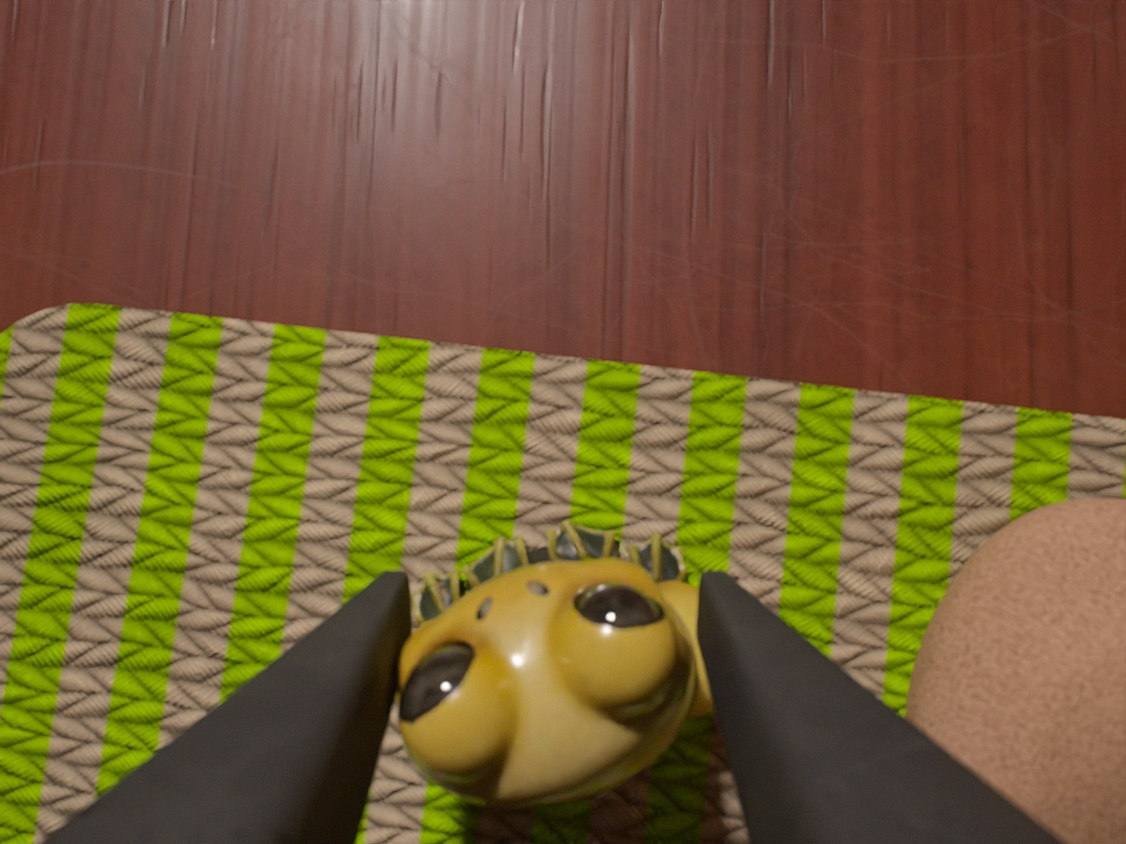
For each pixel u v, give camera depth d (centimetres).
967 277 15.1
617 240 15.3
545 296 15.2
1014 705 11.6
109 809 6.6
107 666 14.4
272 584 14.5
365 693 9.0
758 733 8.3
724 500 14.4
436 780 9.8
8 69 15.8
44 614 14.5
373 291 15.3
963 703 12.1
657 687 9.2
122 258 15.5
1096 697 10.7
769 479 14.4
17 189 15.6
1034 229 15.1
